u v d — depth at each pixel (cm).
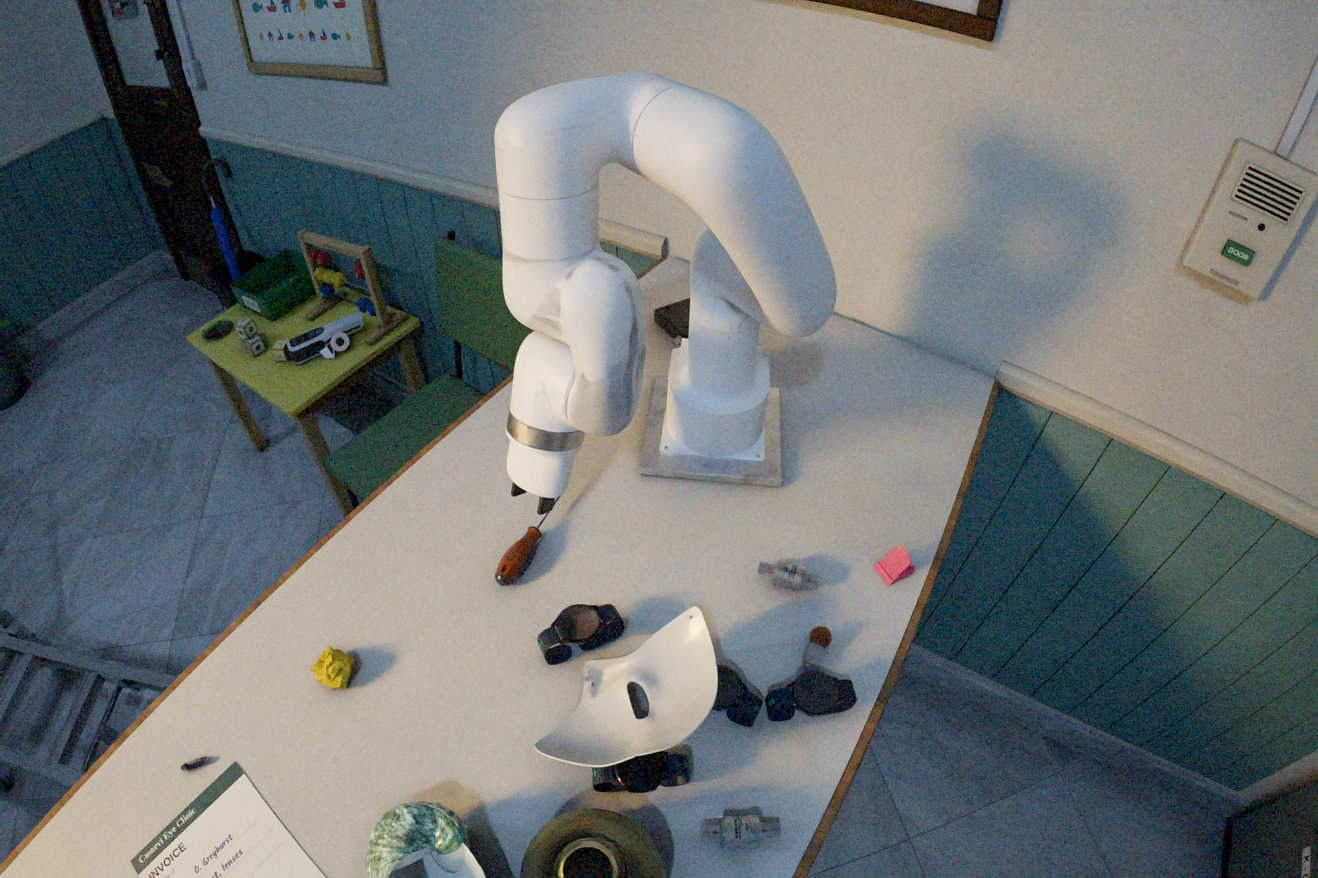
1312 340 65.3
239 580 165.0
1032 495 107.0
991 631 134.0
